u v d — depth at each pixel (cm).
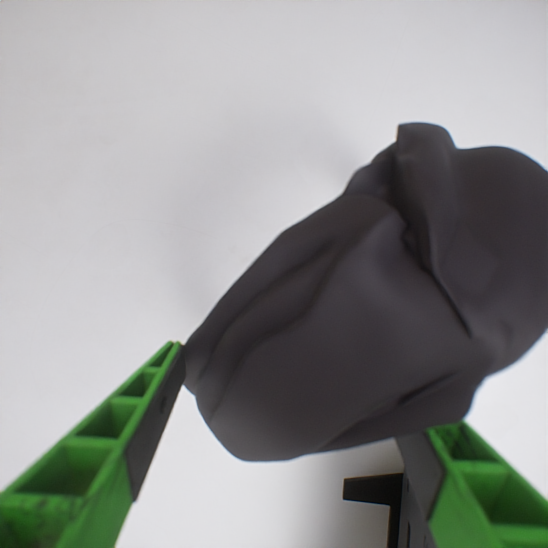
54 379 22.6
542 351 21.9
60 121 23.7
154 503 21.9
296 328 7.0
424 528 13.9
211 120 23.4
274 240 8.0
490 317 5.5
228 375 8.9
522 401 21.7
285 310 7.5
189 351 10.1
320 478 21.7
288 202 22.9
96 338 22.7
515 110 23.0
